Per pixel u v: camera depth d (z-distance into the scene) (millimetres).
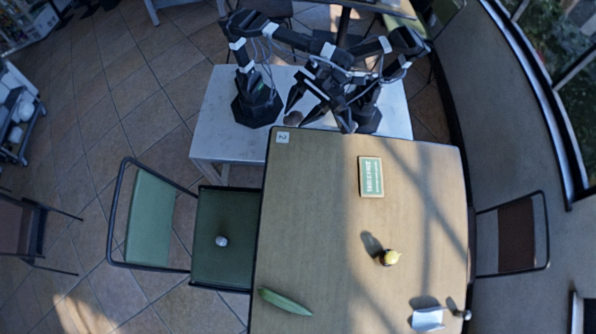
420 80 1902
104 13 2449
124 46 2069
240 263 946
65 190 1489
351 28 2107
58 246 1314
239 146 959
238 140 968
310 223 762
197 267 936
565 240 539
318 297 682
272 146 849
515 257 718
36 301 1088
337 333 639
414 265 712
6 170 1522
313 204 783
